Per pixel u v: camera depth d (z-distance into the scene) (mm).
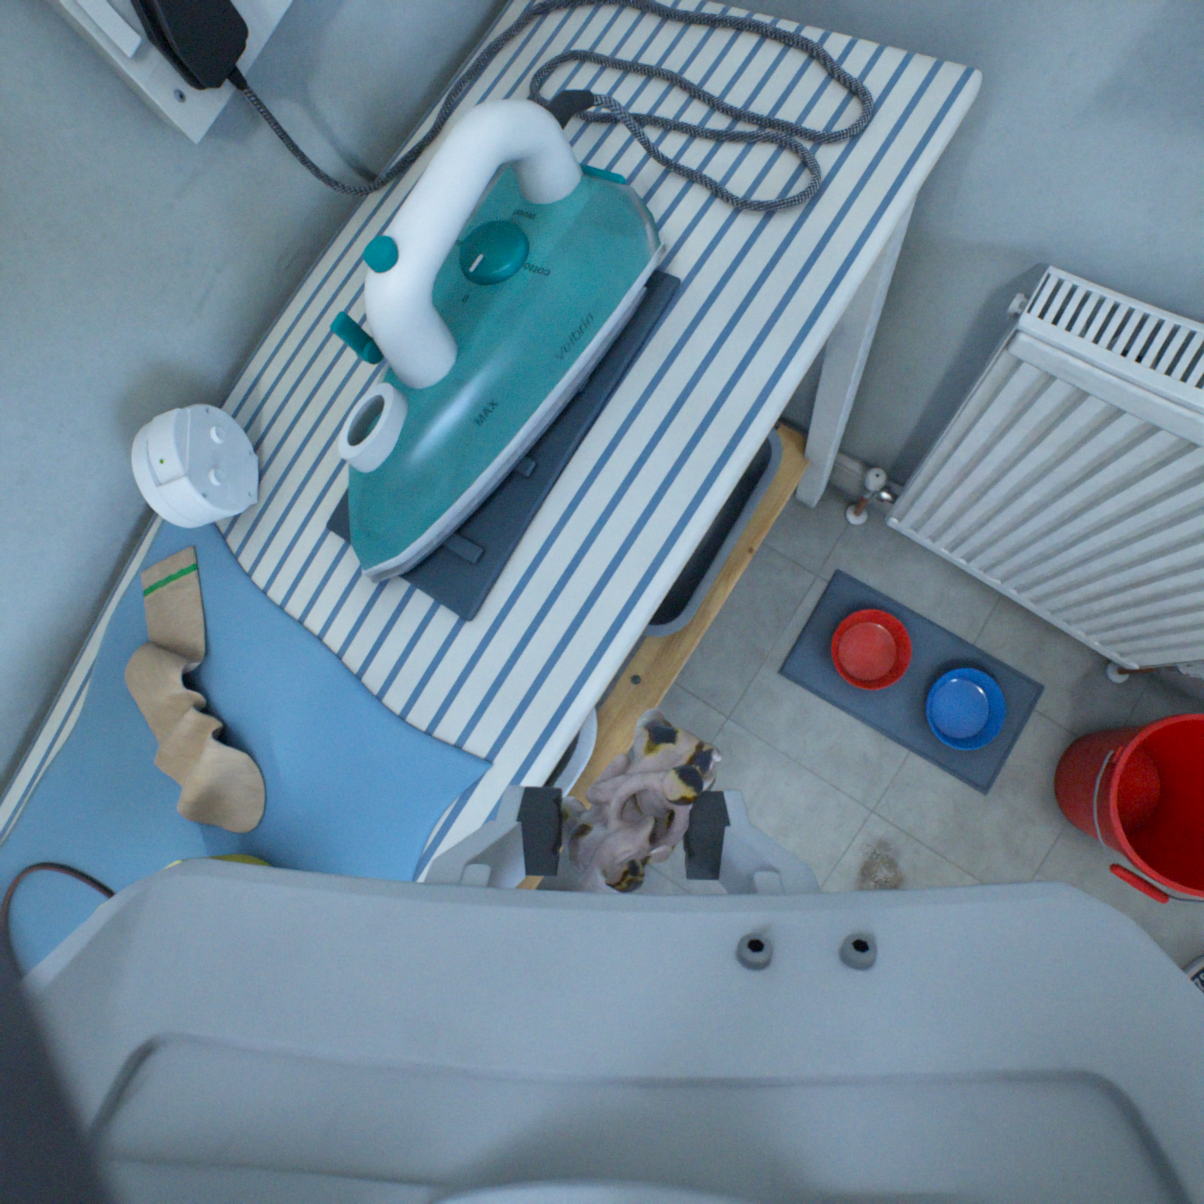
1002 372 541
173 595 456
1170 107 359
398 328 287
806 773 1151
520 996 90
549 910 108
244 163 409
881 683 1108
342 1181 64
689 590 1030
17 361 362
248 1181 64
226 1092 75
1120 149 389
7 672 458
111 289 384
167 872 110
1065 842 1017
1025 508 714
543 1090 78
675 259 399
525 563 391
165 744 420
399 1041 82
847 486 1183
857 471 1099
